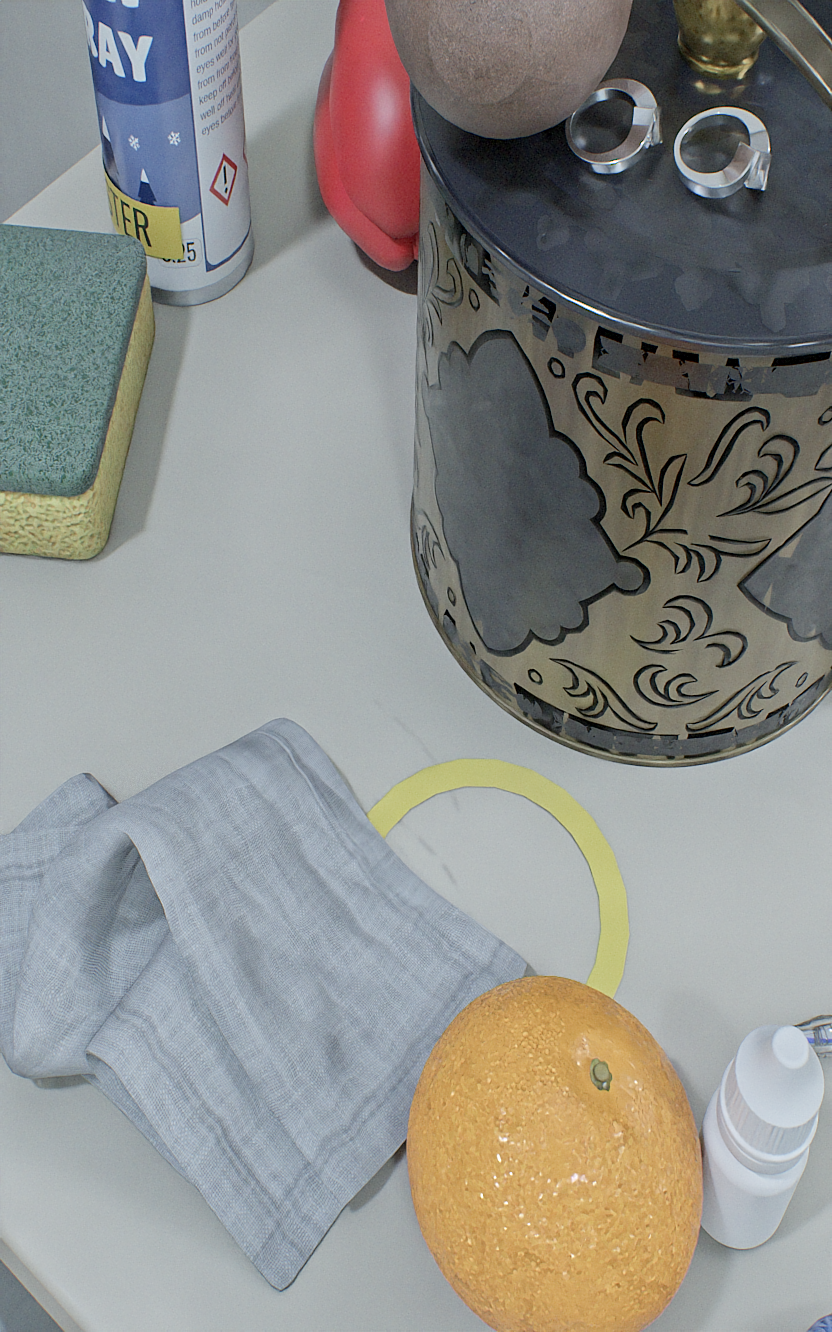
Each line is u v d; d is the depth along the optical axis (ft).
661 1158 1.065
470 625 1.439
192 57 1.554
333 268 1.797
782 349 1.082
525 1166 1.035
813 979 1.319
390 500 1.603
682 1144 1.089
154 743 1.430
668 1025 1.292
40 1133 1.225
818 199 1.134
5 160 4.430
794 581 1.286
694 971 1.320
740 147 1.106
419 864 1.369
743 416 1.138
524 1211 1.029
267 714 1.451
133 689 1.462
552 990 1.130
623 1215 1.038
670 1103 1.097
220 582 1.536
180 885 1.196
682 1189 1.073
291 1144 1.208
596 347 1.129
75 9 3.812
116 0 1.506
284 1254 1.173
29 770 1.410
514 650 1.400
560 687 1.394
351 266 1.799
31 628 1.498
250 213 1.773
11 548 1.532
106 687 1.463
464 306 1.220
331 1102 1.207
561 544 1.276
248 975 1.218
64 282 1.606
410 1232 1.192
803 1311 1.168
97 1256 1.175
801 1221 1.205
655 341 1.089
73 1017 1.217
